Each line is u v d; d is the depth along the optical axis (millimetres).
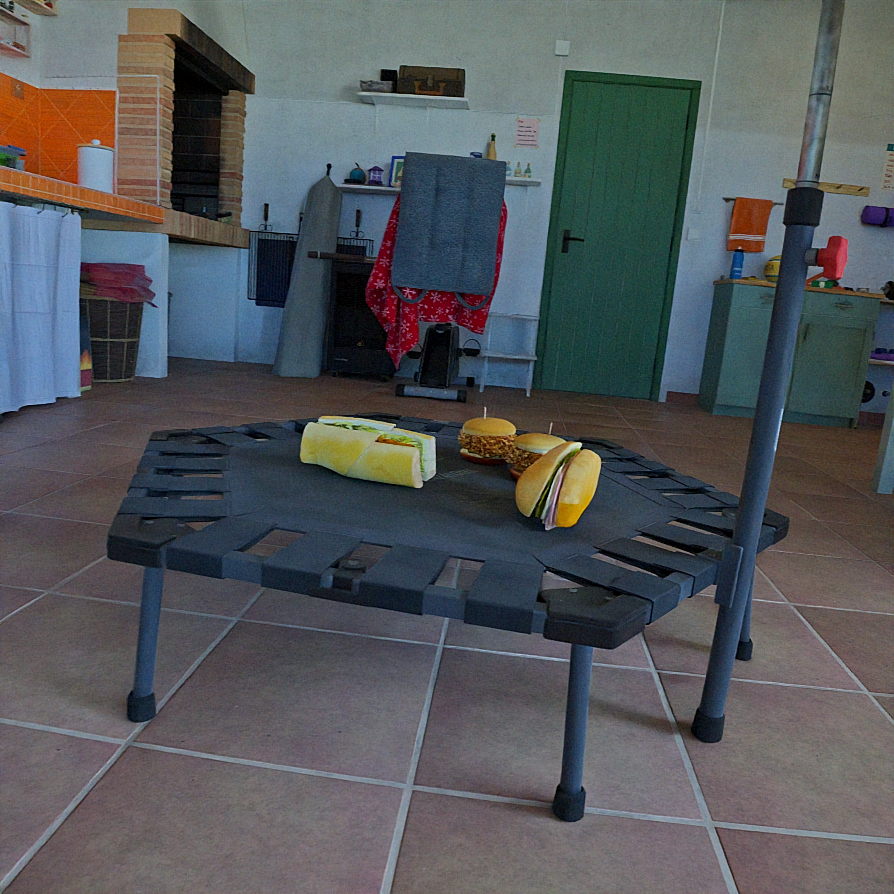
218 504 993
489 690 1053
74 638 1086
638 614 752
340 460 1173
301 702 979
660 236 4541
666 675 1139
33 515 1603
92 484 1873
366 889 673
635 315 4661
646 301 4636
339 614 1258
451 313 3917
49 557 1379
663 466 1477
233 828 735
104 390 3337
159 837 711
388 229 3802
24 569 1312
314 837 734
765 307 4170
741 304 4180
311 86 4544
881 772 916
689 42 4274
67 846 684
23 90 3468
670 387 4737
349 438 1172
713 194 4452
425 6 4375
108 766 810
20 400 2690
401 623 1246
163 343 3869
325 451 1187
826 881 721
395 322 3935
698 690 1099
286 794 795
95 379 3528
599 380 4774
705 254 4535
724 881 716
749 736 984
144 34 3497
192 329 4884
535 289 4686
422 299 3887
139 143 3614
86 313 3411
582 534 1012
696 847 763
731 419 4231
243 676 1030
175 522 909
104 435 2436
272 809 769
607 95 4390
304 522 957
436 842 743
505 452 1356
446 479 1251
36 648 1044
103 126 3604
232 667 1051
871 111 4252
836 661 1229
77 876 650
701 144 4396
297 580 783
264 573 790
